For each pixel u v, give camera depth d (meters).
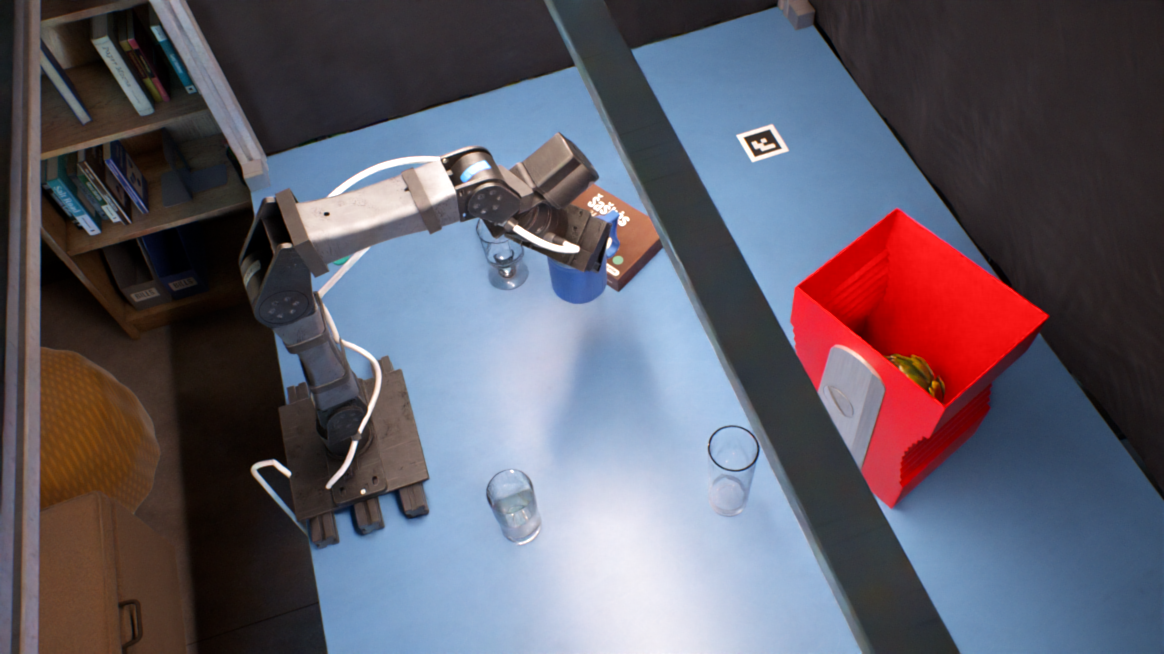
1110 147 1.154
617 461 1.356
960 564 1.231
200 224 2.808
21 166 0.698
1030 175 1.325
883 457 1.209
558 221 1.172
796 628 1.206
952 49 1.405
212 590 2.271
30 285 0.637
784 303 1.477
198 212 2.412
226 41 1.555
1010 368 1.379
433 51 1.698
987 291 1.135
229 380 2.599
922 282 1.224
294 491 1.338
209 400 2.569
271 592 2.255
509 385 1.442
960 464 1.306
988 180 1.420
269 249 1.050
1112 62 1.112
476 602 1.263
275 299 1.028
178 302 2.654
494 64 1.760
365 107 1.754
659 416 1.389
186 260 2.731
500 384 1.445
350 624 1.262
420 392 1.450
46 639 1.828
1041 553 1.229
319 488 1.337
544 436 1.389
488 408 1.424
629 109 0.615
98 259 2.575
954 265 1.156
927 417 1.067
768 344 0.508
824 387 1.217
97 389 2.231
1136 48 1.070
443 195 1.029
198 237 2.724
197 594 2.269
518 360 1.465
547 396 1.425
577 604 1.248
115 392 2.294
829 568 0.441
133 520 2.113
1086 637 1.169
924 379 1.154
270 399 2.553
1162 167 1.077
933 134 1.527
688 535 1.286
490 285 1.550
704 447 1.355
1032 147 1.299
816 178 1.610
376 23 1.613
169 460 2.478
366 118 1.773
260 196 1.708
